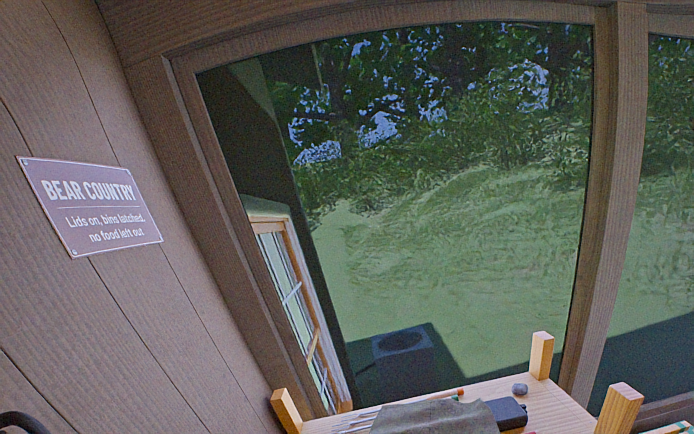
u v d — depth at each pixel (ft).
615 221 2.373
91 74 1.130
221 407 1.999
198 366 1.835
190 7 1.249
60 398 0.939
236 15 1.328
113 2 1.153
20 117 0.798
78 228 1.089
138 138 1.525
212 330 2.082
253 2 1.300
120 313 1.287
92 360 1.101
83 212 1.118
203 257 2.132
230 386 2.176
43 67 0.876
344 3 1.378
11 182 0.786
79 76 1.057
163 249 1.677
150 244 1.558
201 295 2.020
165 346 1.565
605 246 2.502
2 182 0.752
